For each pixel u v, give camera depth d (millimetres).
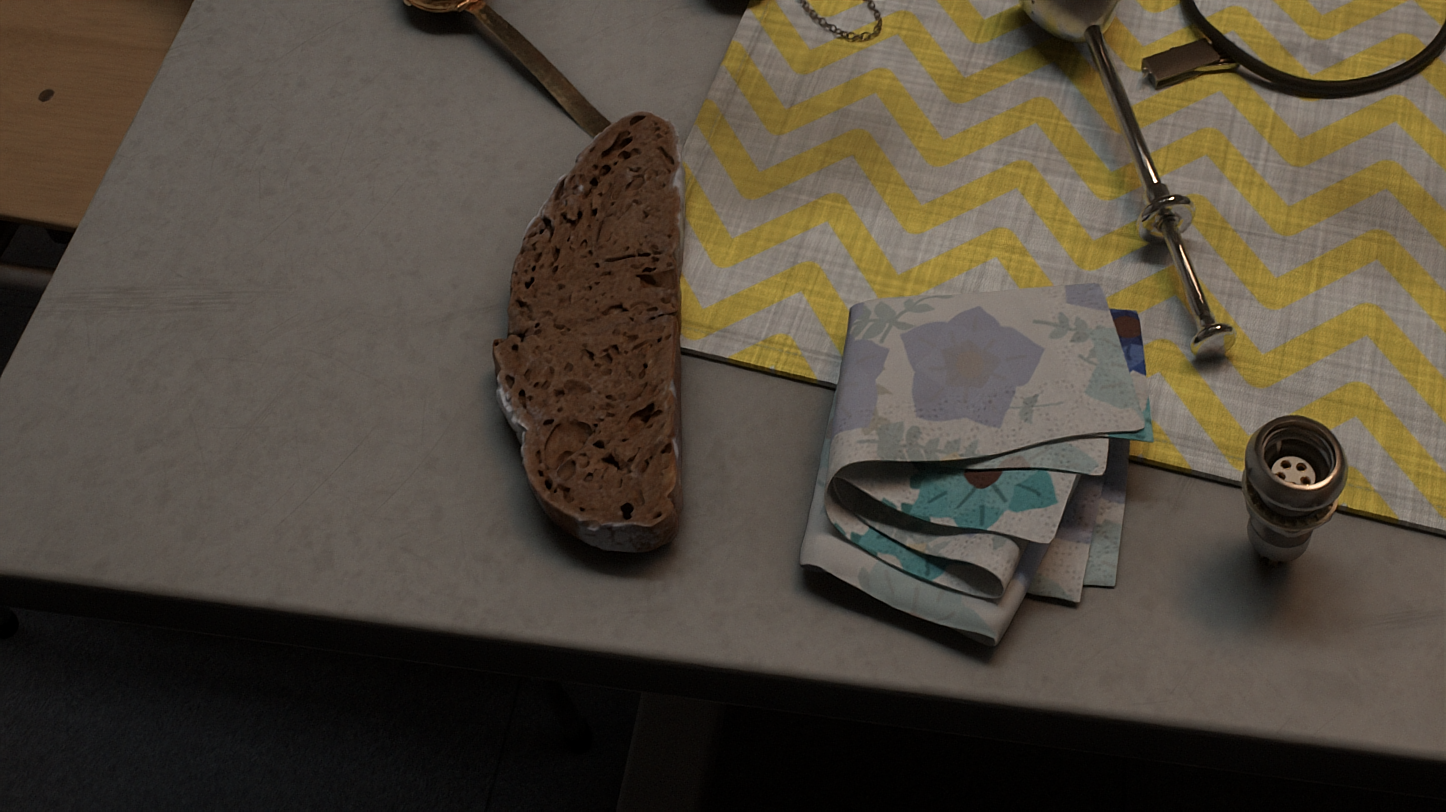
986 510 544
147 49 1210
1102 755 1316
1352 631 531
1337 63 672
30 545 602
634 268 629
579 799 1339
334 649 589
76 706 1436
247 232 683
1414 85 661
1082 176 650
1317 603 537
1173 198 607
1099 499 562
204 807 1368
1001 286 622
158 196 700
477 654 571
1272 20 690
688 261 645
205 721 1415
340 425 620
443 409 619
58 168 1146
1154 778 1301
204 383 638
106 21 1233
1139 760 1311
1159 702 523
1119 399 562
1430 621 530
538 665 568
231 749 1397
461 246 666
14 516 610
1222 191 639
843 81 694
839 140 675
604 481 574
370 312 651
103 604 598
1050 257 628
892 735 1344
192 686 1436
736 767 1342
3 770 1407
